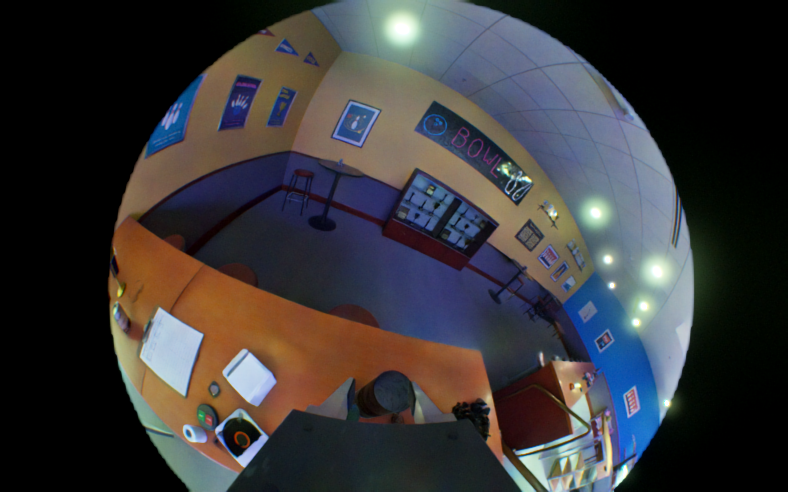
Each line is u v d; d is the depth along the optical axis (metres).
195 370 0.228
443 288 3.311
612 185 0.904
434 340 2.290
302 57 0.619
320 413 0.084
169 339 0.193
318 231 2.653
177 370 0.174
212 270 0.437
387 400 0.466
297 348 0.485
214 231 1.446
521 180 2.979
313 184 3.057
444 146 2.654
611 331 3.508
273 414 0.314
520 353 3.175
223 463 0.114
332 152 2.648
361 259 2.704
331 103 1.912
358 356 0.578
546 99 0.701
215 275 0.438
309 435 0.057
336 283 2.138
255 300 0.497
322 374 0.473
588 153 0.926
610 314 3.743
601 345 3.795
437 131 2.445
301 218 2.666
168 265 0.279
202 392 0.209
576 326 5.266
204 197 0.993
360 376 0.530
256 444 0.214
